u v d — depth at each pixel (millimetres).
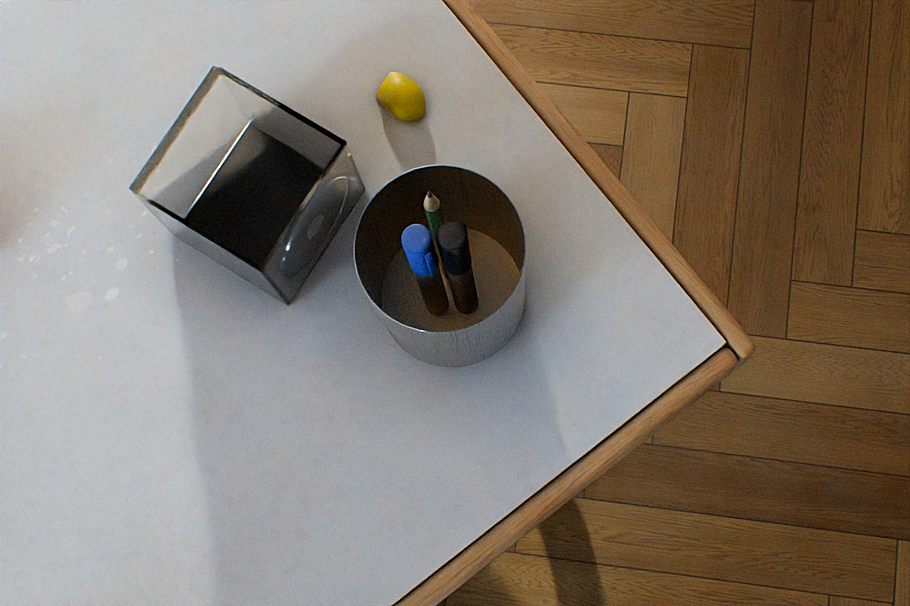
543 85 1661
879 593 1509
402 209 680
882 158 1618
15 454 719
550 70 1665
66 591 702
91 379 726
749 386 1567
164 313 732
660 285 721
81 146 755
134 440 717
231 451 713
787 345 1575
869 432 1548
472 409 711
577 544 1538
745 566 1523
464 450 707
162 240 741
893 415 1551
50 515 711
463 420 710
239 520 705
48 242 744
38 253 743
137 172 750
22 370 729
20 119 761
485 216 696
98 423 720
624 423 708
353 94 754
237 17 768
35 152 756
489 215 690
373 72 756
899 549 1518
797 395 1562
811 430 1552
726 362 710
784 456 1547
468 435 708
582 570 1531
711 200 1618
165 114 757
